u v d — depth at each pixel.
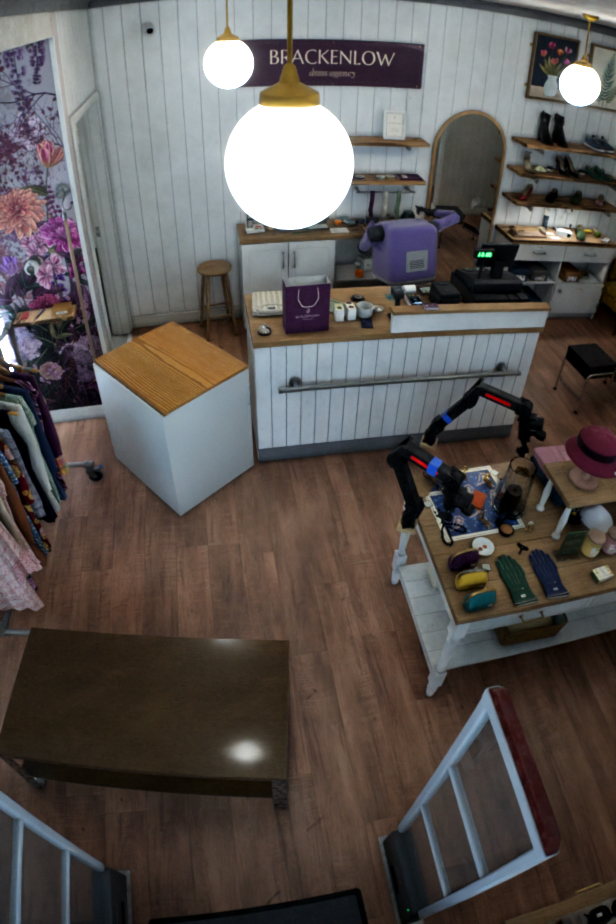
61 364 3.886
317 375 3.501
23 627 2.934
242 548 3.372
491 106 4.261
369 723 2.609
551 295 5.255
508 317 3.396
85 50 3.335
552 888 2.000
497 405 3.901
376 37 3.795
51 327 3.681
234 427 3.521
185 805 2.311
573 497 2.253
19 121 2.760
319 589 3.171
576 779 2.352
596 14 2.382
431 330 3.384
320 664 2.839
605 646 2.864
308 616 3.045
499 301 3.515
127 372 3.288
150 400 3.093
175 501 3.479
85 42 3.324
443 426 2.721
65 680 2.271
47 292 3.507
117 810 2.275
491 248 3.410
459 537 2.428
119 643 2.414
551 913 1.343
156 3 3.399
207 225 4.670
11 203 3.069
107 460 3.900
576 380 4.683
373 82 4.022
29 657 2.338
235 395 3.381
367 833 2.232
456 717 2.619
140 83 3.784
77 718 2.152
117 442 3.744
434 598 2.901
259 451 3.836
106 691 2.247
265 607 3.083
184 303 5.132
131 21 3.455
